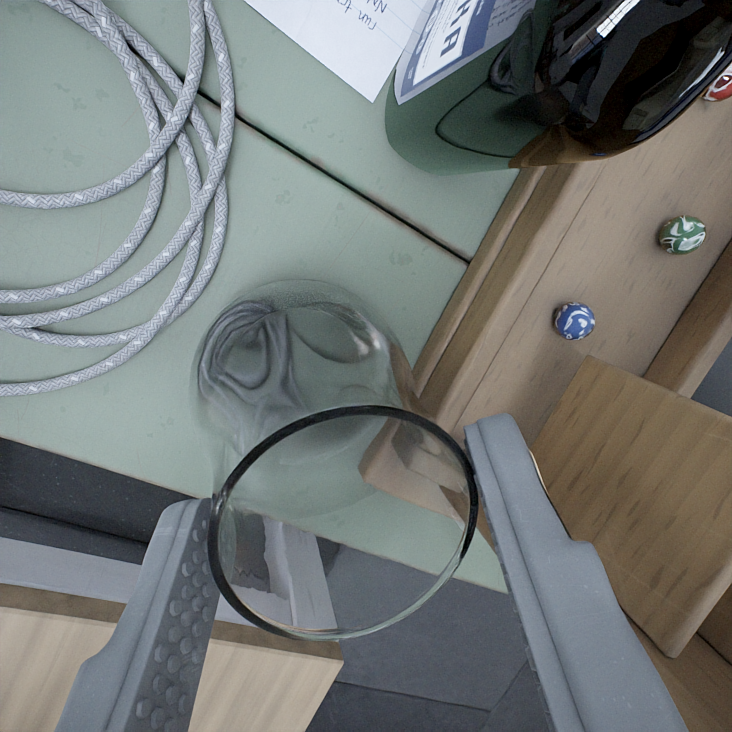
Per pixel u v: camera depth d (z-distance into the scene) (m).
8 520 0.797
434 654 1.155
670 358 0.211
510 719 1.306
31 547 0.259
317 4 0.155
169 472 0.192
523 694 1.288
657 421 0.139
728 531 0.113
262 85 0.159
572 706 0.060
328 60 0.161
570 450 0.162
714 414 0.126
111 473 0.818
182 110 0.148
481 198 0.190
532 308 0.195
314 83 0.162
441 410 0.176
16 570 0.243
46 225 0.155
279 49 0.157
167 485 0.193
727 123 0.192
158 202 0.159
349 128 0.170
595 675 0.061
